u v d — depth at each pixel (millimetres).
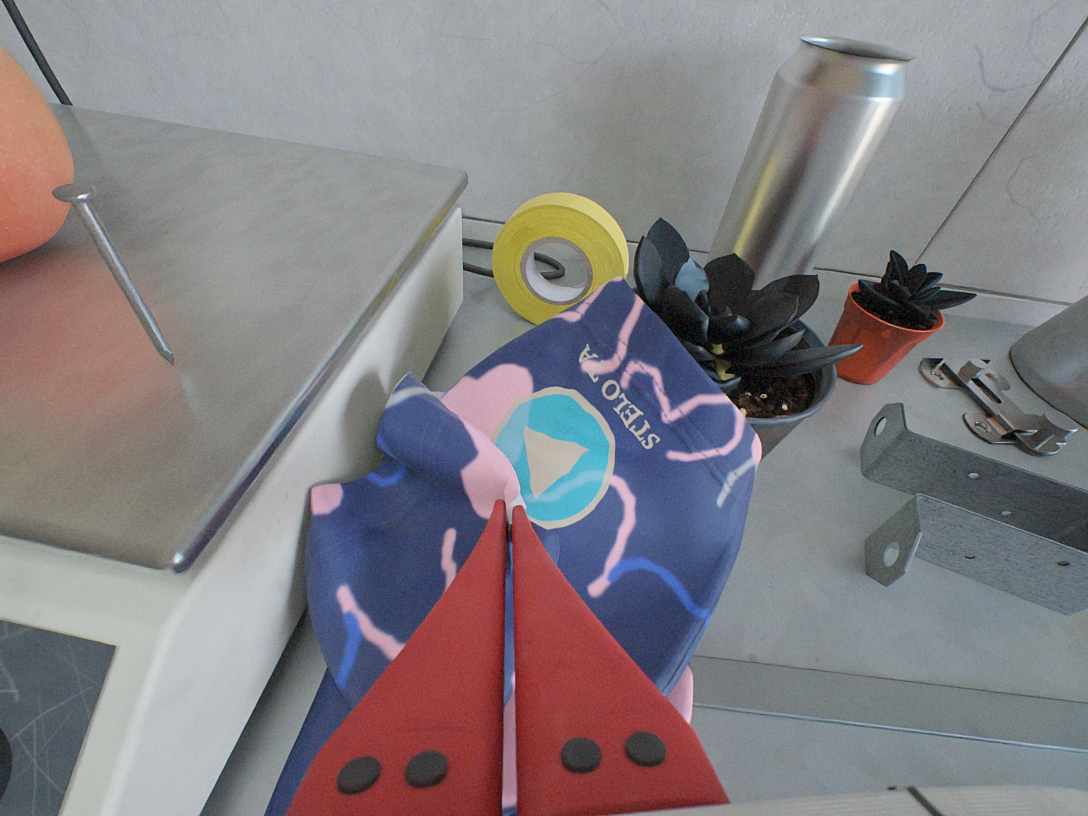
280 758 161
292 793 150
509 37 314
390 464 193
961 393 332
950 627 215
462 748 55
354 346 190
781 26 294
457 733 58
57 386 136
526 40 314
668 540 192
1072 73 294
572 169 365
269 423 134
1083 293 385
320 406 167
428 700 63
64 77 362
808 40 267
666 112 332
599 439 189
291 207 222
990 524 210
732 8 291
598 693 63
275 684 176
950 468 246
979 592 228
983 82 302
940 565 235
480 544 122
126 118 277
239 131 374
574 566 182
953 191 345
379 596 167
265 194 228
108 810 107
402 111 351
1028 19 279
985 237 365
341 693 166
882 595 222
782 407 211
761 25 295
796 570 227
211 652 131
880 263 387
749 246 304
